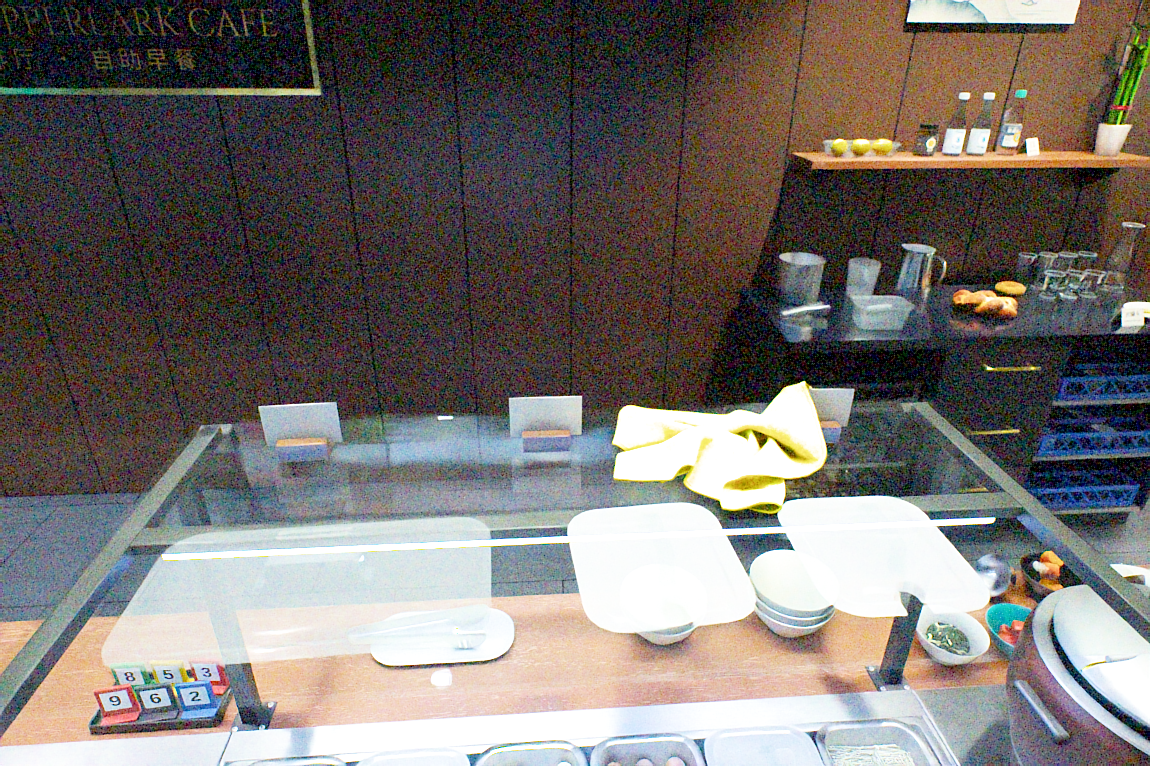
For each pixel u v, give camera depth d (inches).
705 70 96.46
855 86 98.94
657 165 101.65
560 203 103.01
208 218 100.06
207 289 104.58
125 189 97.46
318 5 89.47
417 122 96.56
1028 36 97.77
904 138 102.70
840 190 105.39
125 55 89.53
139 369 109.33
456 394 115.55
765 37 95.20
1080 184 107.77
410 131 97.00
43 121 92.91
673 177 102.59
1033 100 101.71
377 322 108.95
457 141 98.07
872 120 101.20
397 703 42.58
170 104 93.19
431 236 103.68
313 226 101.70
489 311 109.58
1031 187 107.49
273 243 102.32
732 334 114.61
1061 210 109.53
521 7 91.35
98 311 104.77
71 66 89.61
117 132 94.19
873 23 95.49
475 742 39.38
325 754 38.70
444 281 106.87
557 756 39.21
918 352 99.26
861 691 43.59
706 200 104.47
